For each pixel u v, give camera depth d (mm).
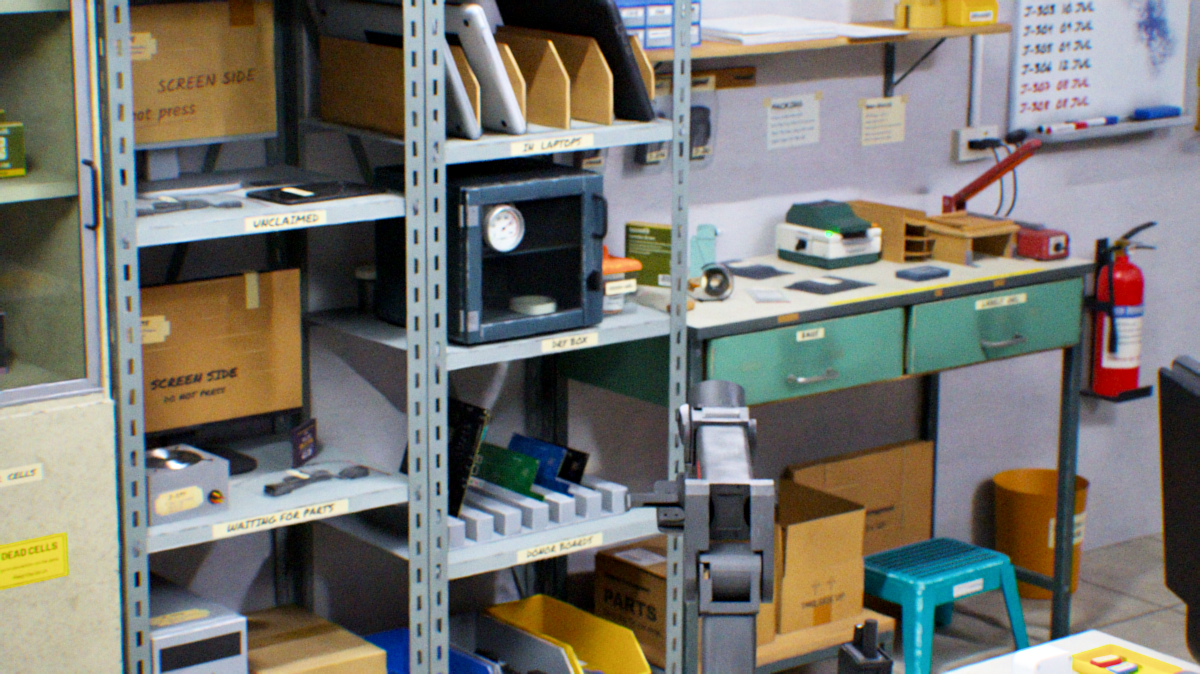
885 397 5807
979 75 5776
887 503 5740
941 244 5432
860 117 5600
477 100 4454
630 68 4633
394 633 4960
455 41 4487
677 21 4639
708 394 2784
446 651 4570
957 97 5776
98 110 3970
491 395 5106
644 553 5195
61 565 4052
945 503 5996
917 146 5726
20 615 4024
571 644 5121
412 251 4367
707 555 2475
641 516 4842
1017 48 5845
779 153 5471
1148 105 6168
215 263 4660
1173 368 4427
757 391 4903
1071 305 5423
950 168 5804
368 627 5021
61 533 4041
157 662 4225
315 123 4644
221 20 4386
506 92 4467
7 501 3974
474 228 4448
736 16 5327
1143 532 6470
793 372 4953
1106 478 6343
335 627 4666
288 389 4607
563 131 4576
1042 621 5824
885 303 5073
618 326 4688
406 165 4328
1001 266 5387
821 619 5253
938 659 5568
